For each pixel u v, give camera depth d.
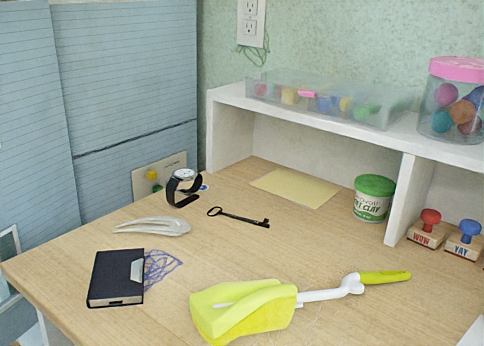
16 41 0.600
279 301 0.444
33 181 0.682
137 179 0.895
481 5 0.600
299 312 0.501
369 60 0.728
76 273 0.552
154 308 0.500
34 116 0.656
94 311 0.492
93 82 0.748
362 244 0.632
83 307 0.497
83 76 0.729
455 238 0.619
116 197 0.870
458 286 0.553
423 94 0.689
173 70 0.886
